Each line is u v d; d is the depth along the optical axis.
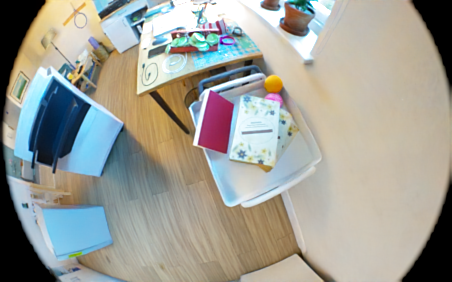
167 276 0.806
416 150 0.088
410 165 0.105
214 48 0.563
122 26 1.246
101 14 0.850
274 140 0.336
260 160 0.322
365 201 0.261
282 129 0.387
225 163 0.441
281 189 0.344
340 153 0.366
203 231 0.989
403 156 0.129
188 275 0.829
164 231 0.976
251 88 0.500
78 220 0.566
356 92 0.244
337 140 0.369
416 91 0.069
